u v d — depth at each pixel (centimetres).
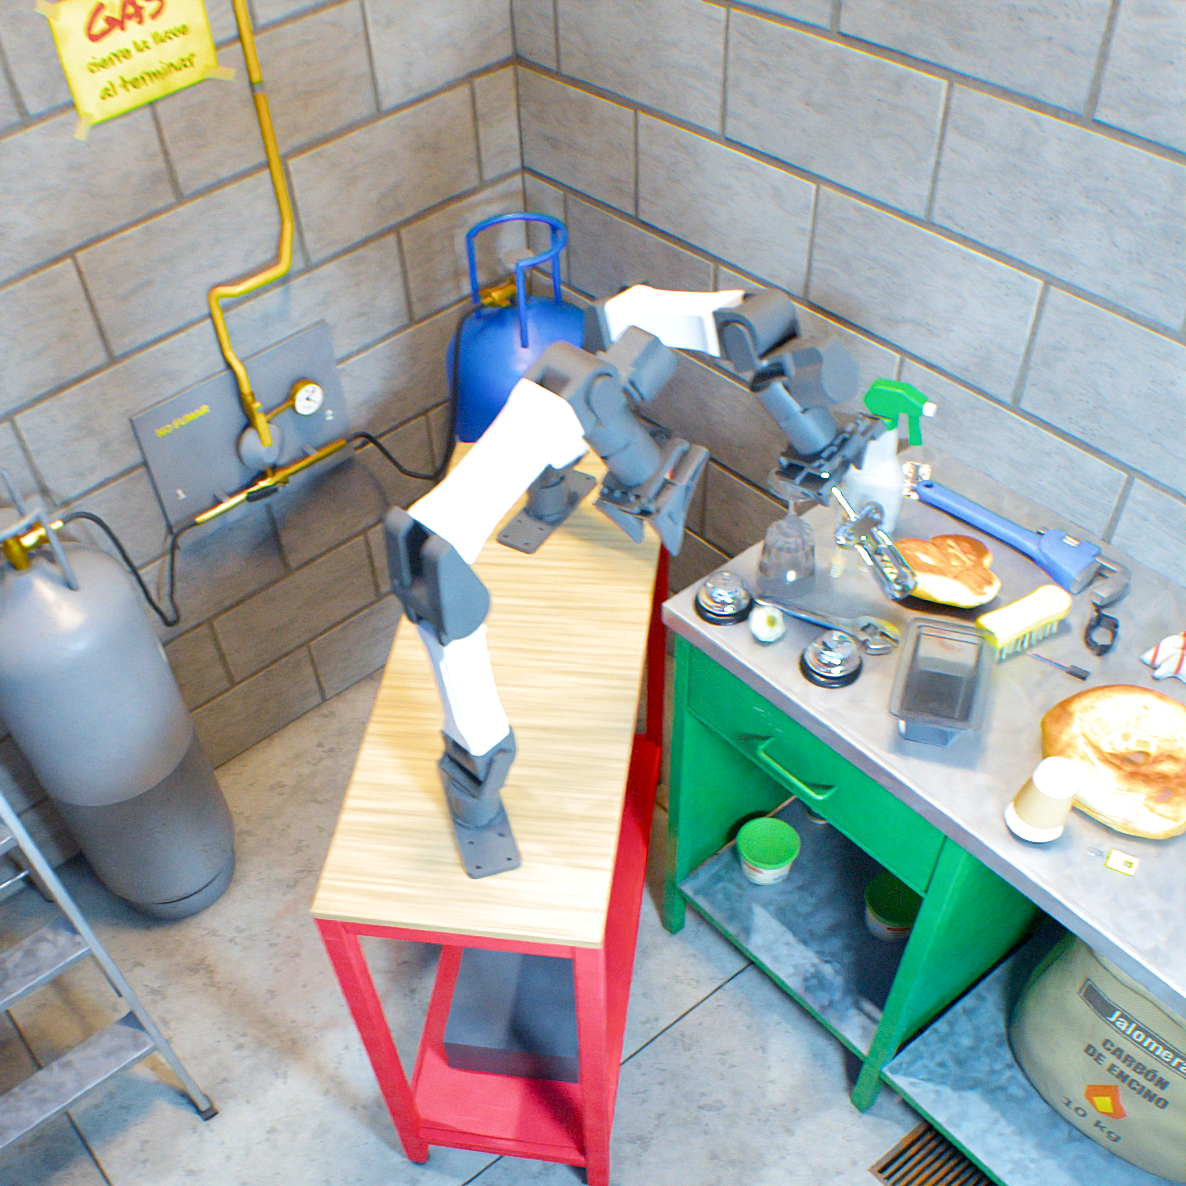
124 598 198.6
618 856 234.5
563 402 116.1
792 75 165.8
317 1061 233.2
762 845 219.7
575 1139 202.0
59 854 266.4
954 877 153.9
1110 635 157.6
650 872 249.9
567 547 184.2
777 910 220.2
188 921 256.0
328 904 150.6
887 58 152.5
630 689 165.8
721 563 247.5
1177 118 127.3
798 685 158.5
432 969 242.3
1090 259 145.9
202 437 220.6
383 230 217.6
